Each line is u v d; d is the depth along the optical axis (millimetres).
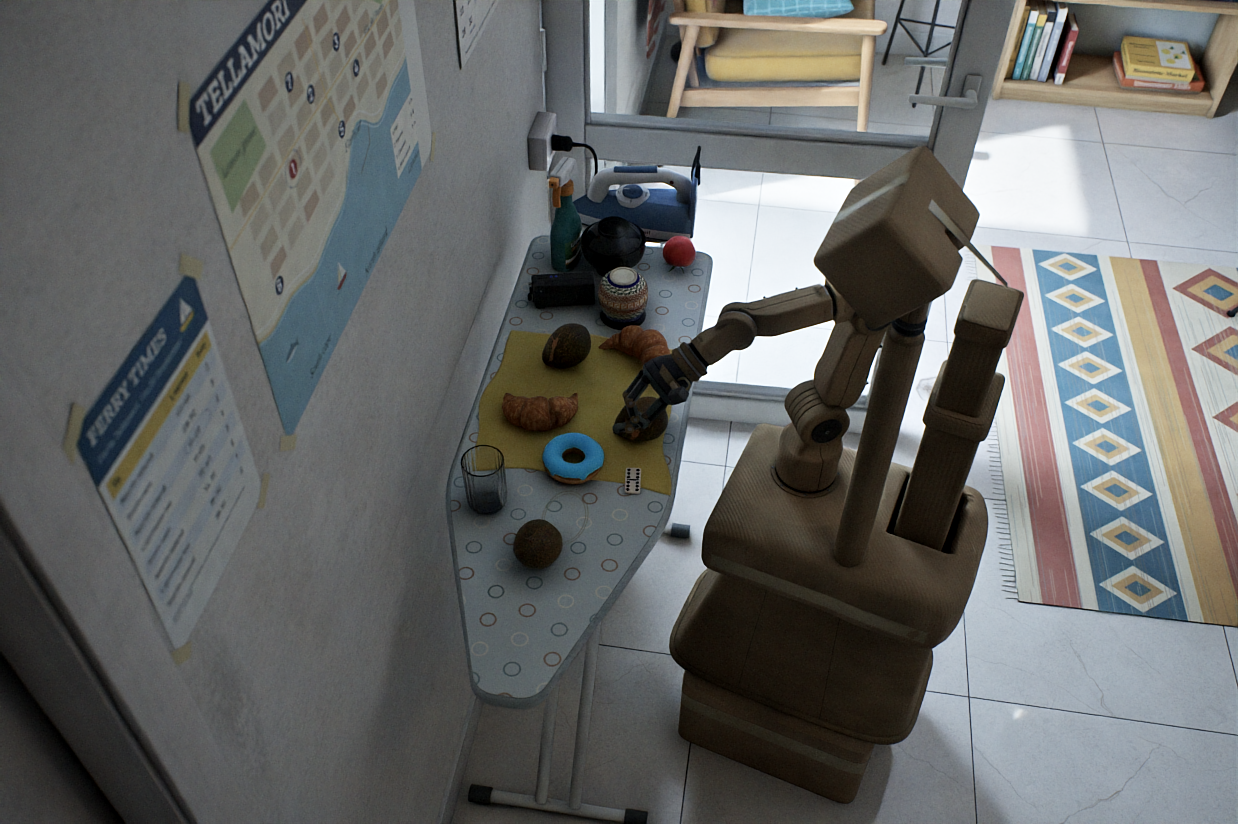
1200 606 2690
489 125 1959
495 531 1741
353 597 1538
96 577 875
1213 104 4167
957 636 2630
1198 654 2603
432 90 1611
